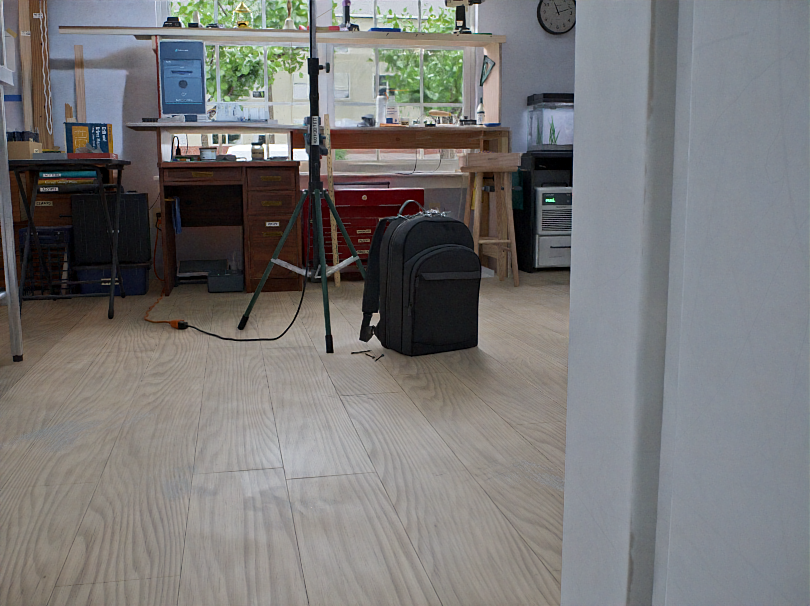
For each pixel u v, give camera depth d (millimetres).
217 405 2079
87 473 1604
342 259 4423
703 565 157
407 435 1832
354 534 1329
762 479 134
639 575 198
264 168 3954
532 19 4863
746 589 139
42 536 1320
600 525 219
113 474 1599
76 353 2696
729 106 143
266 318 3330
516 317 3309
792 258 124
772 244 130
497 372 2402
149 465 1649
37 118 4315
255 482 1557
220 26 4292
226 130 4209
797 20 120
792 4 121
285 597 1129
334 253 4234
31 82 4307
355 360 2571
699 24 154
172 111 4017
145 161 4535
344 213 4386
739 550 142
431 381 2305
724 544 148
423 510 1422
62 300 3854
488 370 2428
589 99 223
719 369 149
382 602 1115
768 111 130
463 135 4701
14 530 1342
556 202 4726
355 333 3005
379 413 2002
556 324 3150
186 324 3089
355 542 1300
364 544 1292
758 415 135
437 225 2636
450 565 1220
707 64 151
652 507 195
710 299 153
